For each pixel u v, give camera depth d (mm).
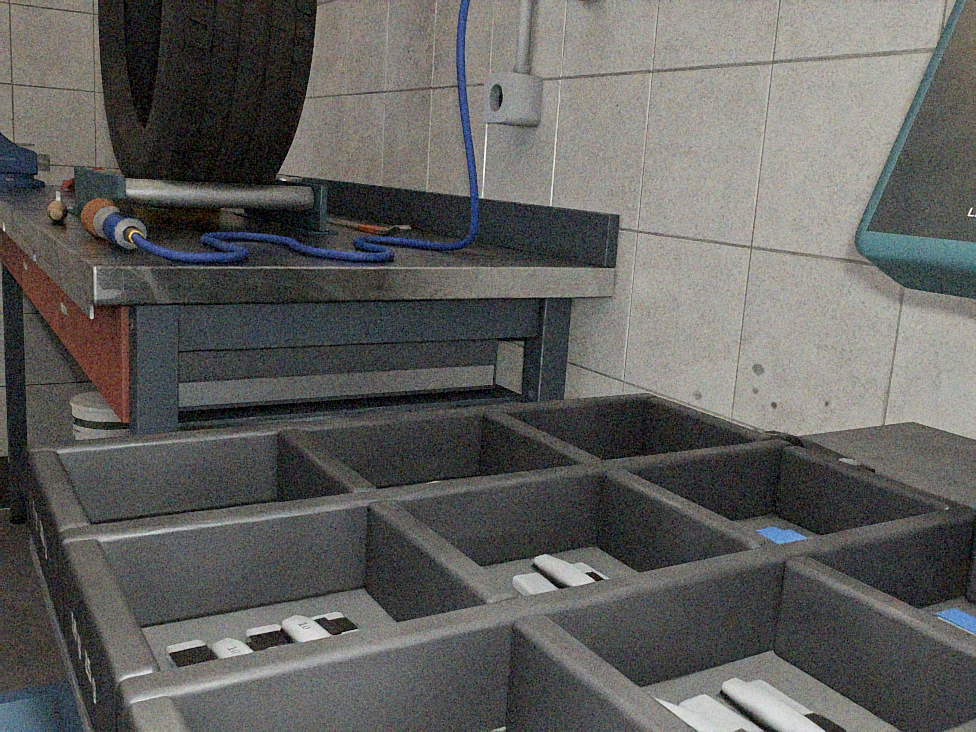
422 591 336
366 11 1935
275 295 1049
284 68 1338
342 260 1148
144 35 1783
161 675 242
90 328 1244
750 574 338
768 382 1068
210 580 350
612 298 1299
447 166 1676
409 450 506
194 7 1249
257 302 1041
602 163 1304
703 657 334
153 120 1371
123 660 248
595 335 1335
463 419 519
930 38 881
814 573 334
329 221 1747
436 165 1711
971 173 526
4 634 2014
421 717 277
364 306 1159
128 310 1060
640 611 314
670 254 1196
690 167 1158
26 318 2623
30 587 2231
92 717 277
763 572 342
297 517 362
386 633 271
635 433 585
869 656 315
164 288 987
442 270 1148
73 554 310
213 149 1384
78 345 1342
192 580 346
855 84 953
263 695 249
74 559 307
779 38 1032
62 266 1134
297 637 324
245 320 1088
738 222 1095
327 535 370
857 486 454
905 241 545
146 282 977
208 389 1127
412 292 1134
